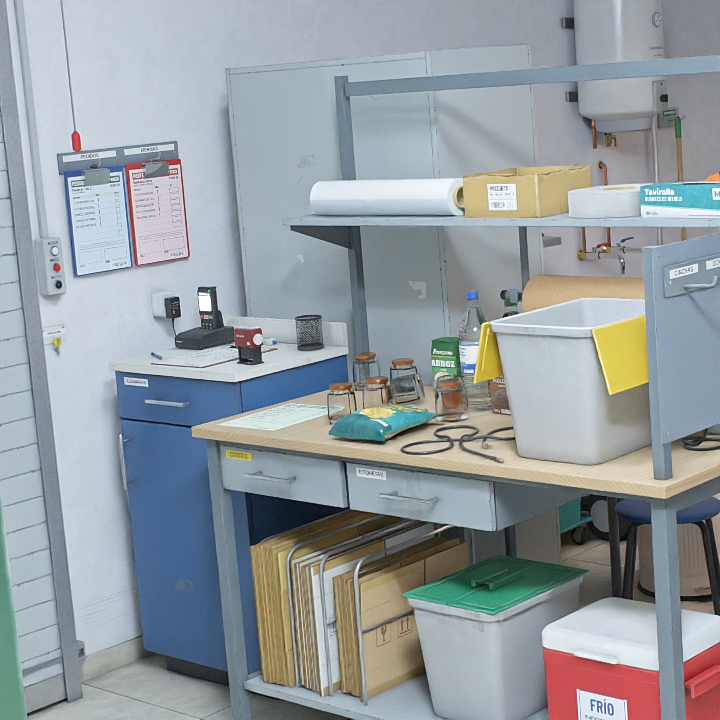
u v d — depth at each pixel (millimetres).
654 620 4043
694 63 4088
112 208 5276
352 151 4919
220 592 4683
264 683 4688
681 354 3639
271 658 4659
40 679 5078
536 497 4104
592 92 6850
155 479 5127
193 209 5552
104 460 5341
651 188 3964
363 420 4220
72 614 5135
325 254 5192
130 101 5334
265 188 5319
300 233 4804
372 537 4630
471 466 3938
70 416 5234
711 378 3734
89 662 5333
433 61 4784
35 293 4966
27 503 5006
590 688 3984
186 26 5485
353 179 4929
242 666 4708
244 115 5326
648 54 6784
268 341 5241
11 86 4863
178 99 5478
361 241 5081
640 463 3796
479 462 3926
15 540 4982
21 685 904
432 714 4368
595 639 3956
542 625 4282
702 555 5617
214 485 4620
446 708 4317
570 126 7037
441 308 4913
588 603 5694
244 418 4649
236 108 5344
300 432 4413
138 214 5354
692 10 7662
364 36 6098
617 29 6748
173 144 5465
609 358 3712
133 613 5465
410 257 4960
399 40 6236
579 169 4312
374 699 4504
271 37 5763
